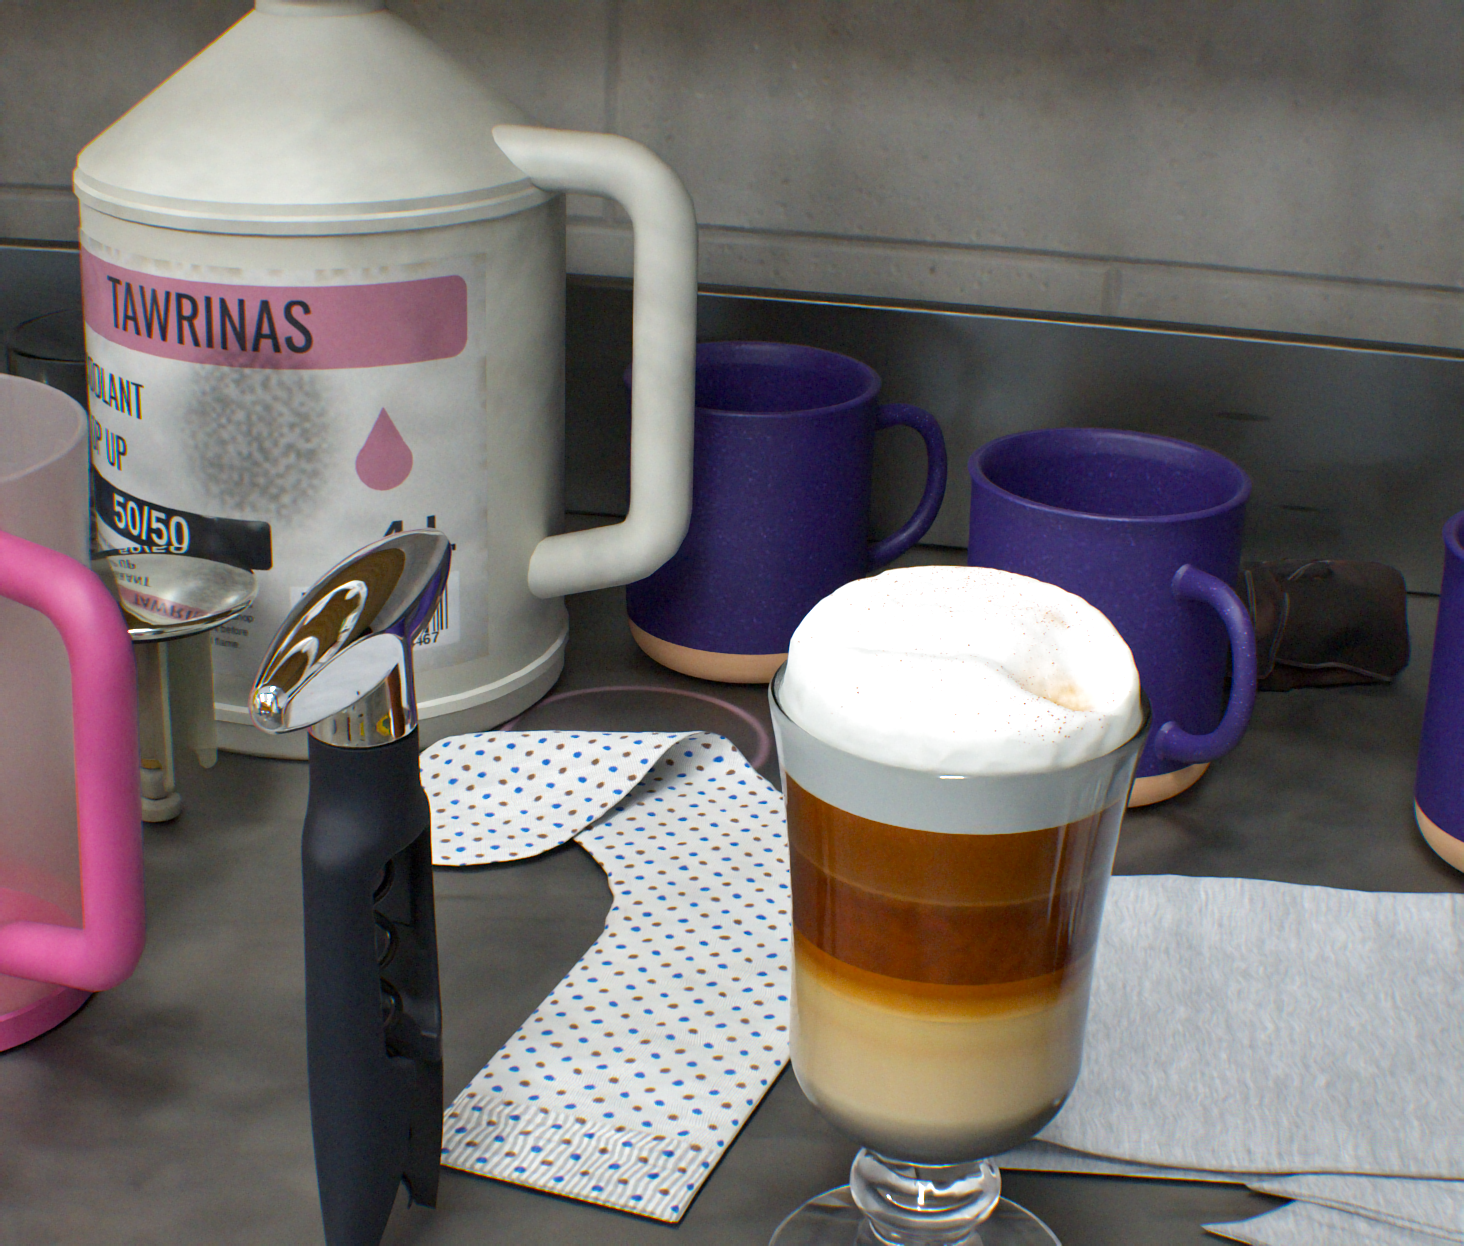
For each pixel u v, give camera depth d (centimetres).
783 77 98.1
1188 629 76.7
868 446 86.4
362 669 49.2
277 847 75.8
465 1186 59.9
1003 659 49.5
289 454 77.0
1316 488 96.8
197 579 74.1
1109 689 49.7
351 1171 53.7
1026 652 49.8
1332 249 96.4
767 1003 67.5
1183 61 94.8
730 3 97.4
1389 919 70.7
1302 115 94.7
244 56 77.3
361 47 77.4
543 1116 62.1
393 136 75.9
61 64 103.8
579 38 99.1
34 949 61.6
